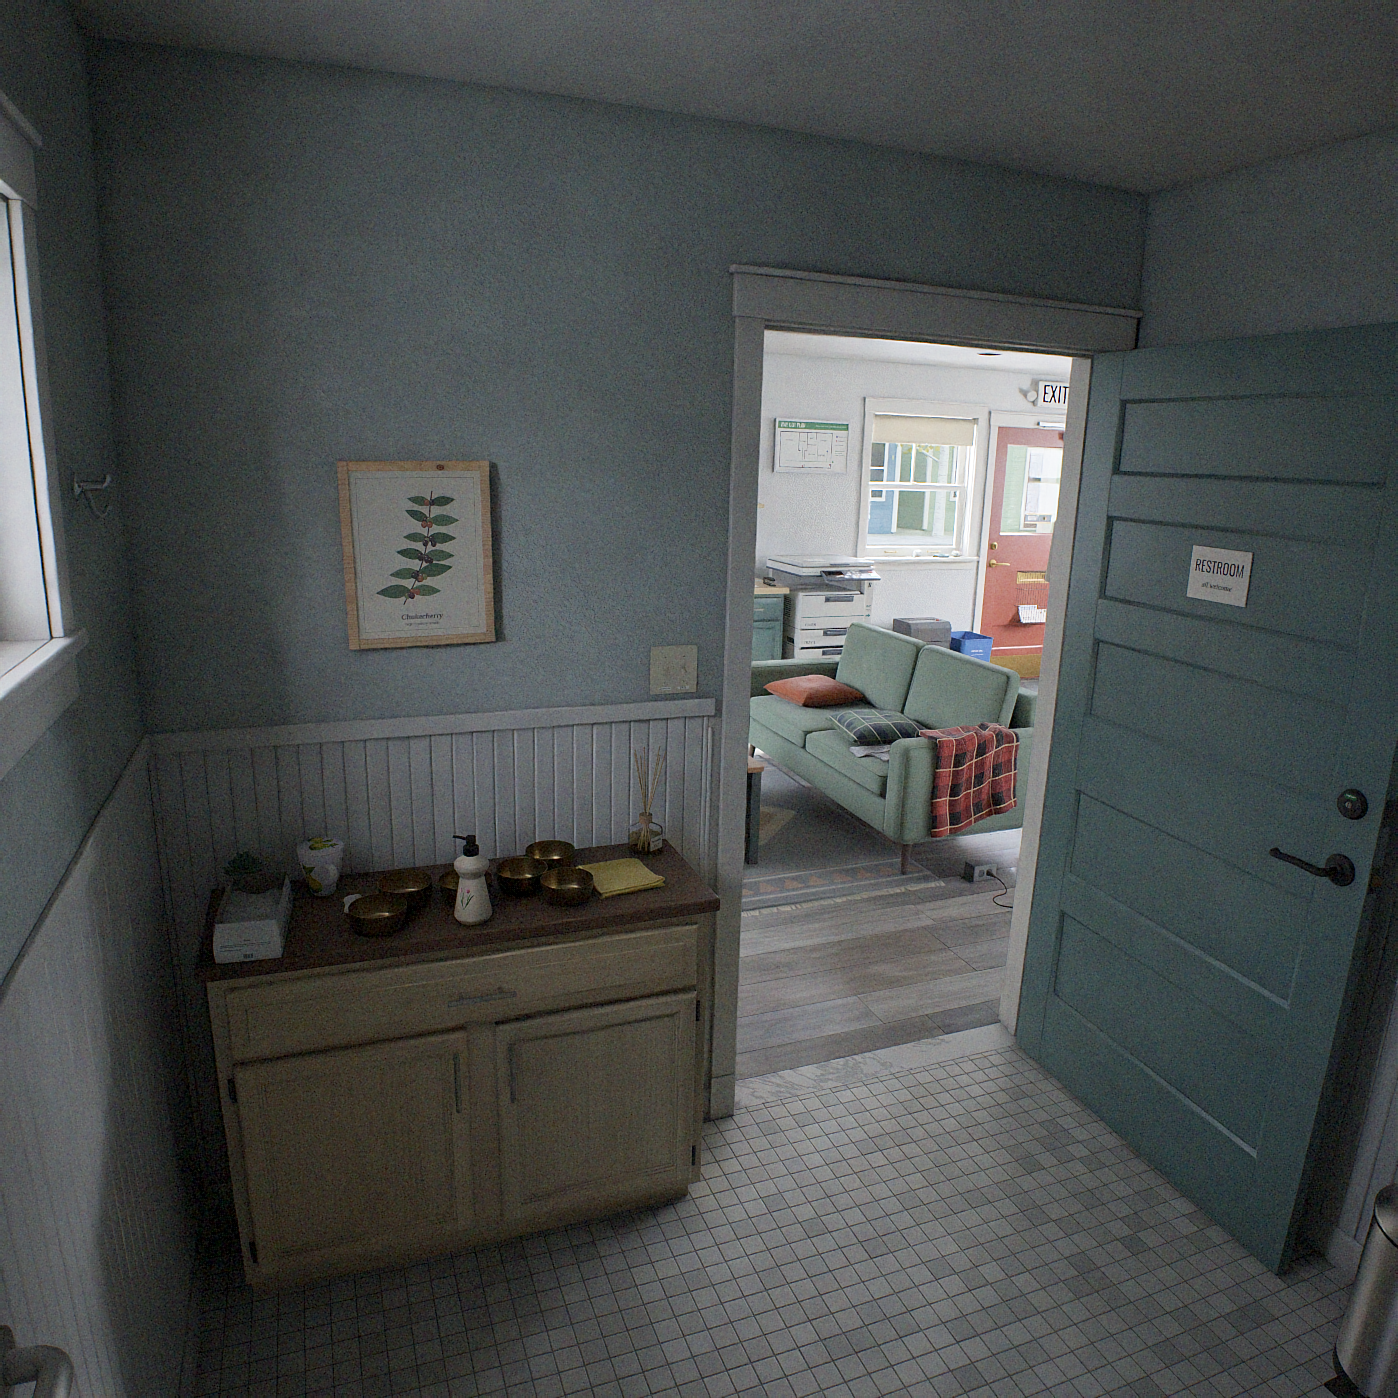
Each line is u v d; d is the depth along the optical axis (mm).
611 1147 2137
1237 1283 2100
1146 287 2518
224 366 1835
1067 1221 2286
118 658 1730
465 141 1892
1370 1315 1780
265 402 1875
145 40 1656
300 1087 1851
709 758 2399
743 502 2259
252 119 1755
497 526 2090
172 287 1773
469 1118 1990
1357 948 1914
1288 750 2050
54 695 1254
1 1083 993
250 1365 1845
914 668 5031
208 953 1773
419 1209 2003
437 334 1958
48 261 1365
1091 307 2461
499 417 2039
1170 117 1920
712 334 2159
